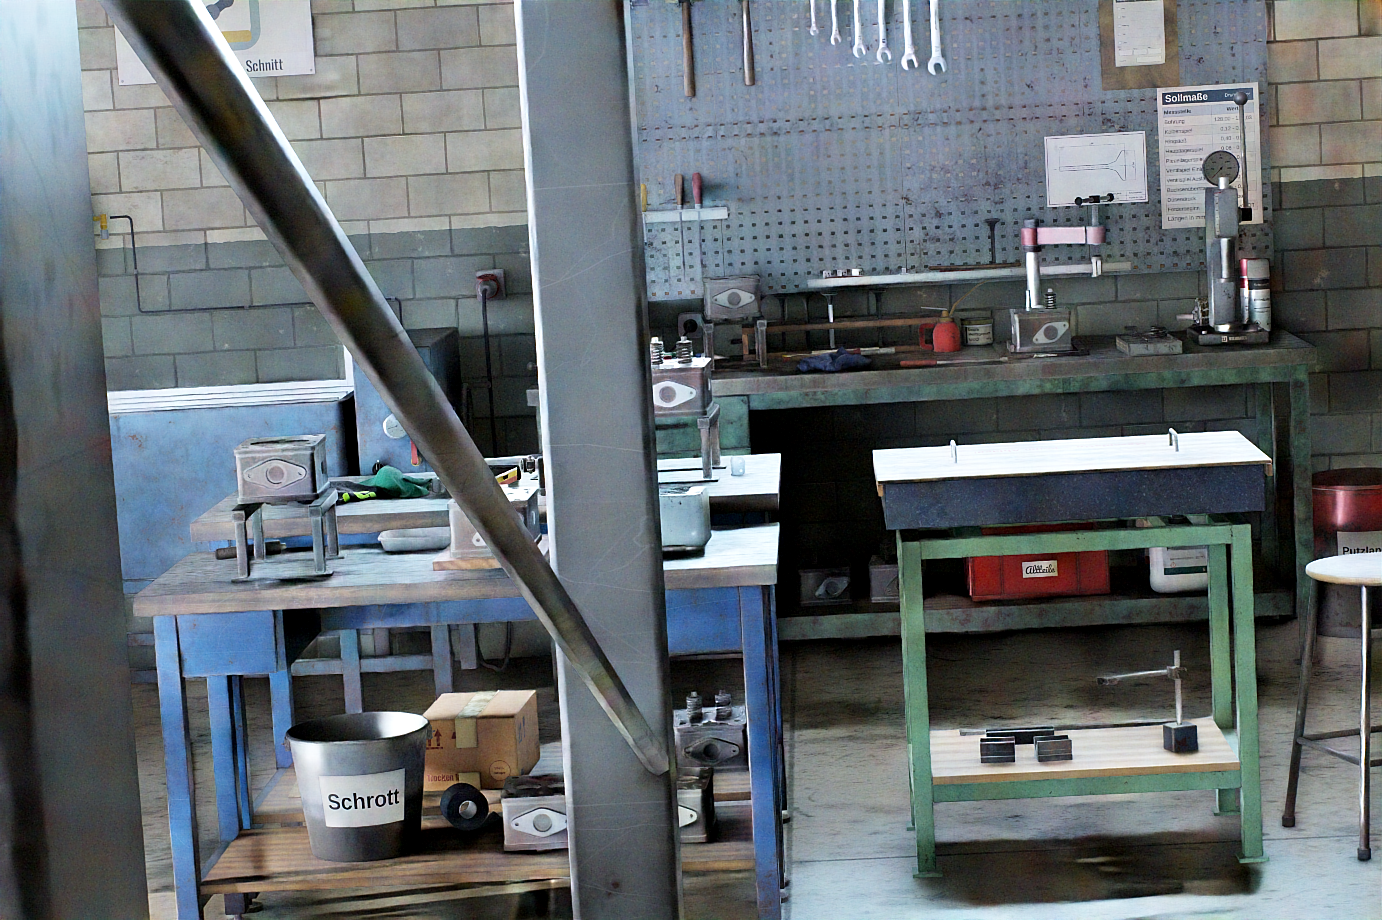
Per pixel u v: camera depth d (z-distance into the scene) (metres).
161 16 0.283
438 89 9.284
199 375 9.420
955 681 8.722
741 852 6.082
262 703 8.999
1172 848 6.741
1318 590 6.768
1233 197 8.737
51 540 0.225
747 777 6.735
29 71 0.226
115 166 9.351
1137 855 6.699
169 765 6.028
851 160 9.236
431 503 6.620
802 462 9.380
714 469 6.918
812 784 7.554
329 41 9.279
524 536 0.574
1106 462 6.563
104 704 0.238
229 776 6.494
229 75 0.306
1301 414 8.580
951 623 8.777
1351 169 9.207
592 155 0.977
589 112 0.975
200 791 7.878
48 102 0.231
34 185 0.225
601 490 0.990
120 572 0.246
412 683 9.171
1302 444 8.590
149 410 8.902
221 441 8.662
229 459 8.667
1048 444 6.933
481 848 6.238
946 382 8.574
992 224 9.206
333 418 8.642
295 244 0.358
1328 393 9.292
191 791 6.051
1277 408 9.304
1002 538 6.534
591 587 0.994
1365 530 8.956
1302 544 8.625
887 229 9.257
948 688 8.629
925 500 6.510
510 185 9.311
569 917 6.467
